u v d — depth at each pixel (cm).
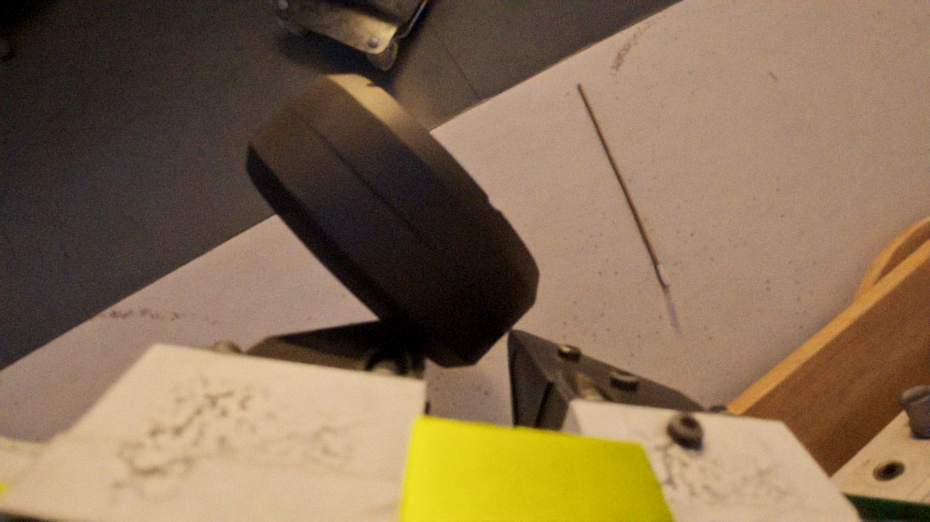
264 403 6.5
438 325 10.0
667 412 8.3
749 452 7.7
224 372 6.8
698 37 34.7
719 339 29.9
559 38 125.4
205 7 117.4
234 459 5.5
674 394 10.1
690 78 33.8
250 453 5.7
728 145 33.0
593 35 126.7
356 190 9.2
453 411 27.4
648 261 30.5
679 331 29.8
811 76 35.0
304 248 28.5
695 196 31.9
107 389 25.7
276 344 8.6
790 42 35.5
